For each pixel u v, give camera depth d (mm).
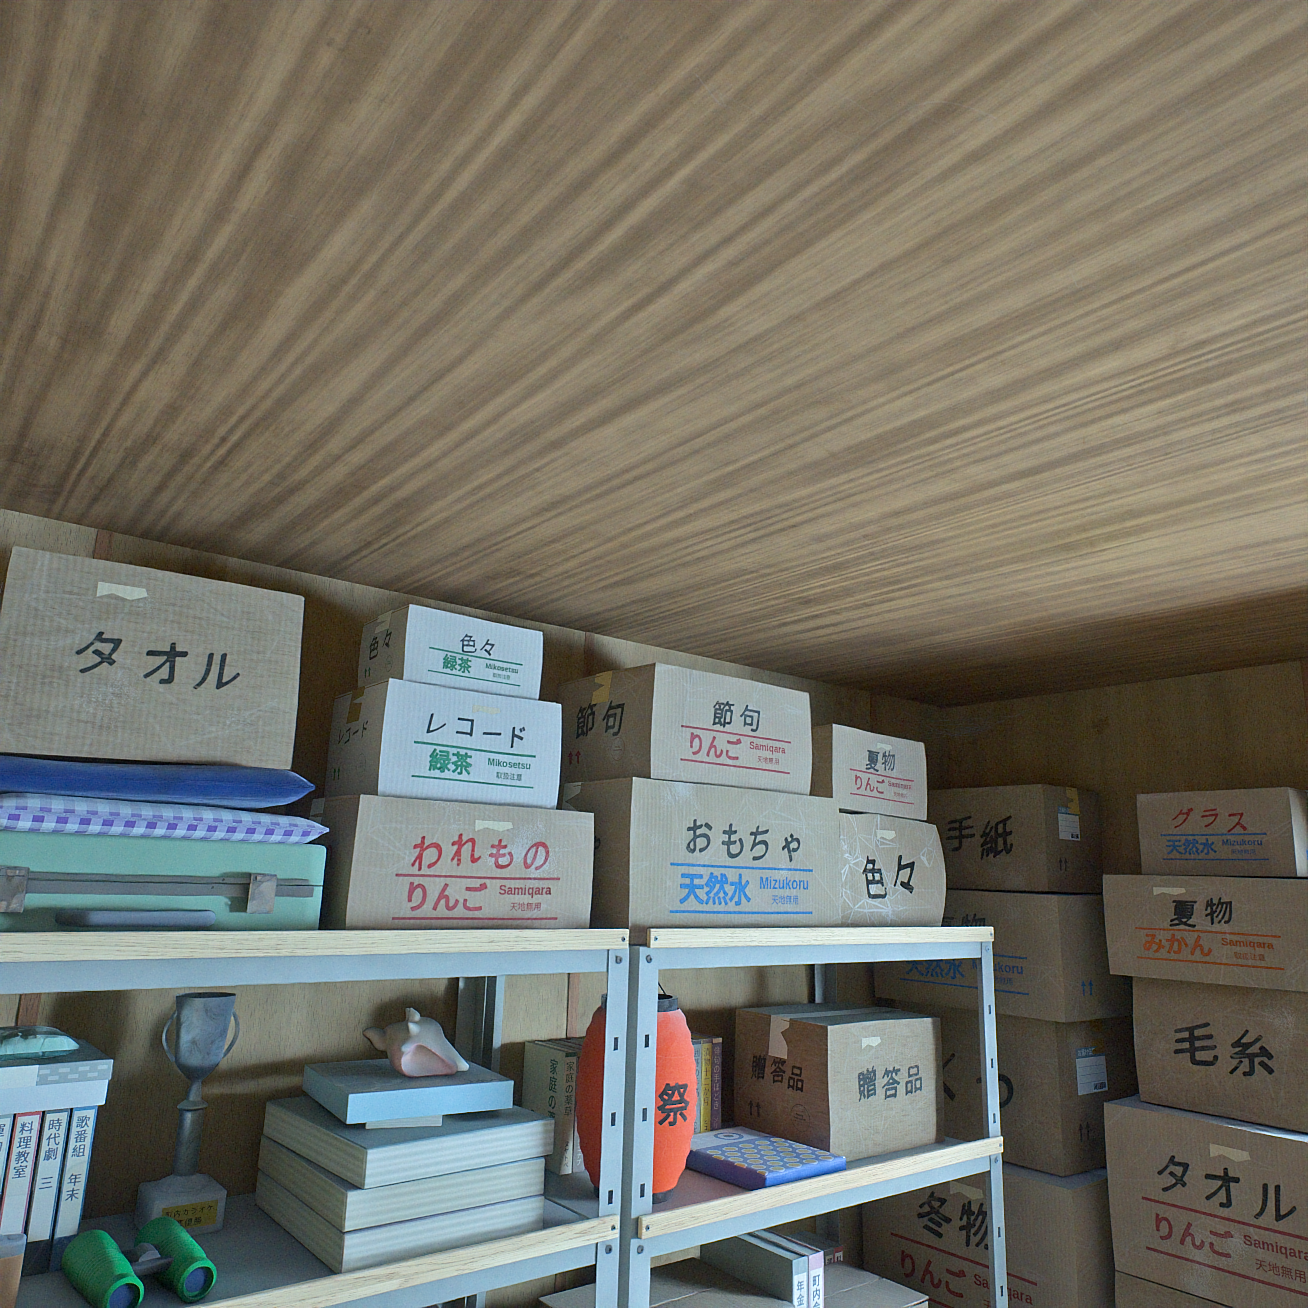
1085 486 1260
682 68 632
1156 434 1112
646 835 1579
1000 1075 2144
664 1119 1537
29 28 617
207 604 1260
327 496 1373
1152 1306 1842
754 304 887
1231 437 1114
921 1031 1985
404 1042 1420
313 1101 1476
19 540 1467
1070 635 1990
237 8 598
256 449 1226
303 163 727
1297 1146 1709
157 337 973
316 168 732
